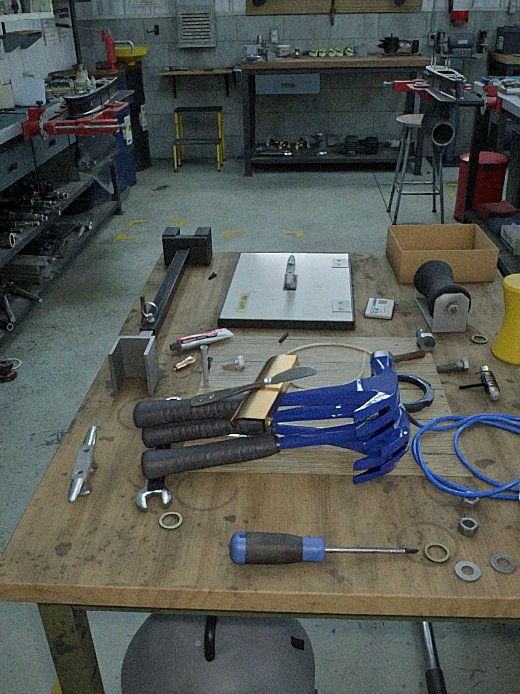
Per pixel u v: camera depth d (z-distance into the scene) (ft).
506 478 2.706
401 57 17.286
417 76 18.982
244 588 2.242
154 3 18.464
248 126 17.744
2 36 13.926
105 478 2.769
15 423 8.032
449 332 3.855
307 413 2.794
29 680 4.990
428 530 2.459
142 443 2.979
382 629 5.328
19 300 10.468
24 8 12.413
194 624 3.641
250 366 3.557
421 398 3.171
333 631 5.323
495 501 2.587
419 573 2.279
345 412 2.772
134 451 2.928
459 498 2.608
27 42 15.204
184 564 2.343
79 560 2.369
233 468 2.804
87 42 19.068
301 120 19.771
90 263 12.733
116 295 11.355
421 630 5.191
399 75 19.000
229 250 13.176
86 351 9.609
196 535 2.467
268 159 18.141
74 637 2.557
